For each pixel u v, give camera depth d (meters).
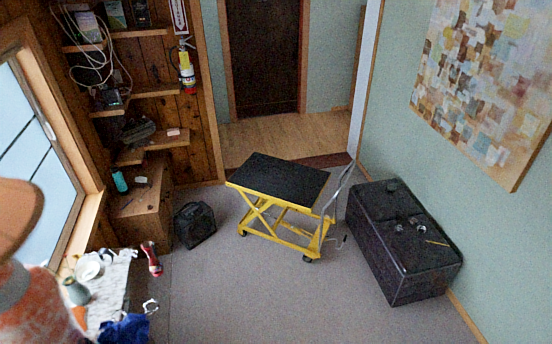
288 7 3.782
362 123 3.331
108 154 2.496
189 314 2.250
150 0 2.245
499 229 1.809
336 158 3.722
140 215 2.331
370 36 2.880
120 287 1.574
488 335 2.005
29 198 0.847
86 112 2.183
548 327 1.584
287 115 4.584
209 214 2.698
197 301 2.329
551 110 1.388
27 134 1.641
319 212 3.046
